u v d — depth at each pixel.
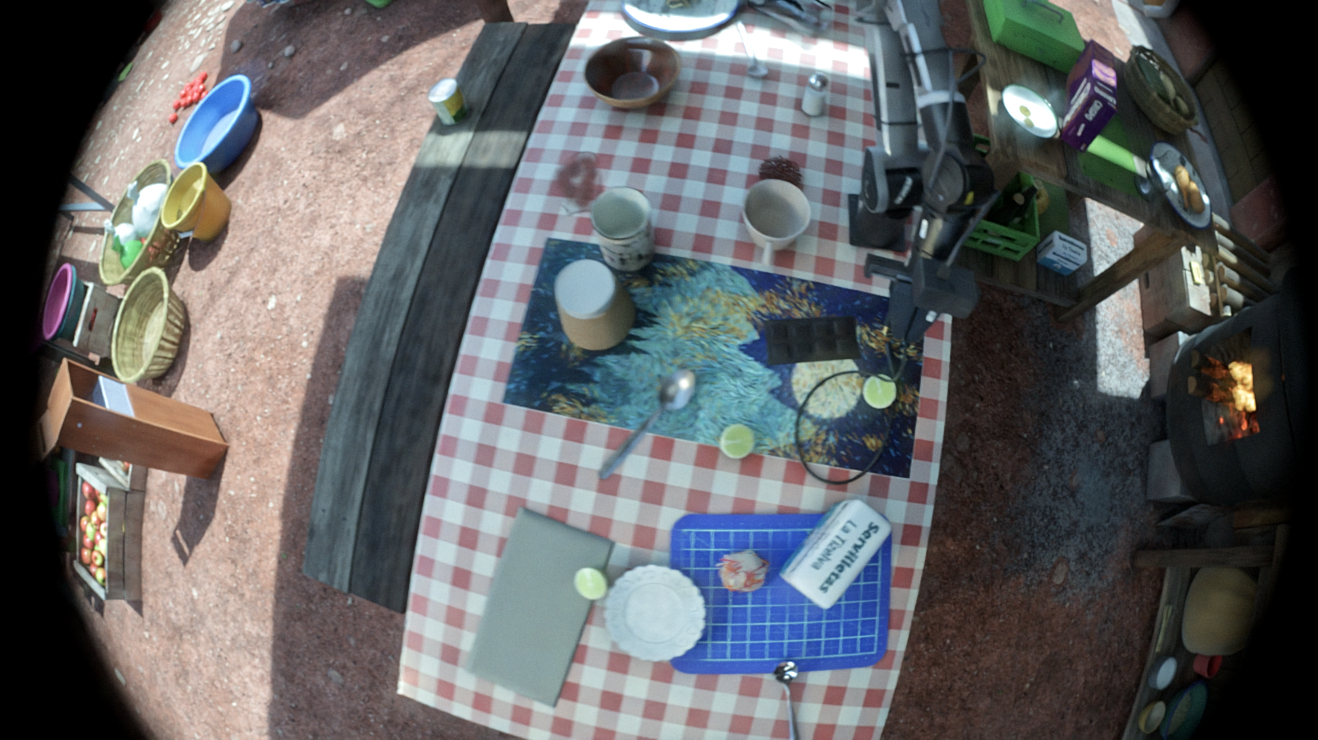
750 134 0.898
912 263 0.636
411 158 1.784
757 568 0.724
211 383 1.639
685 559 0.756
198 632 1.427
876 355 0.809
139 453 1.173
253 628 1.438
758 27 0.957
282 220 1.767
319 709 1.378
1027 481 1.469
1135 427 1.480
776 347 0.808
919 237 0.615
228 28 2.180
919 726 1.328
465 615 0.749
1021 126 0.866
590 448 0.797
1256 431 1.078
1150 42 1.902
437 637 0.742
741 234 0.858
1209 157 1.723
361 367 1.155
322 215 1.754
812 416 0.793
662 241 0.859
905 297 0.667
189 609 1.450
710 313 0.831
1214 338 1.120
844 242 0.850
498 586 0.754
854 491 0.769
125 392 1.123
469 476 0.793
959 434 1.509
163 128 2.019
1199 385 1.085
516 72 1.315
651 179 0.884
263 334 1.665
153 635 1.419
